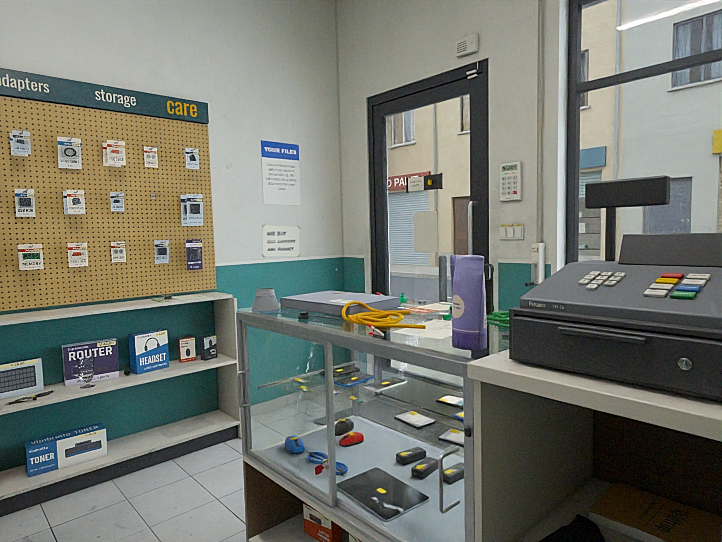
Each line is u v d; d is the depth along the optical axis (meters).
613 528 1.110
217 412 3.023
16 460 2.376
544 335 0.881
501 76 2.615
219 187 3.017
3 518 2.131
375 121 3.378
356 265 3.609
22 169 2.323
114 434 2.670
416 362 1.082
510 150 2.607
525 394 1.078
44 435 2.449
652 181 1.029
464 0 2.752
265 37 3.187
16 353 2.356
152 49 2.716
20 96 2.294
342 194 3.669
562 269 1.057
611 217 1.101
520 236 2.584
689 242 0.937
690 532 1.060
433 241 3.096
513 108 2.577
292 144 3.360
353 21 3.439
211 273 2.983
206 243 2.953
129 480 2.427
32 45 2.347
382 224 3.403
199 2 2.883
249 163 3.148
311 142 3.470
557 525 1.131
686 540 1.033
